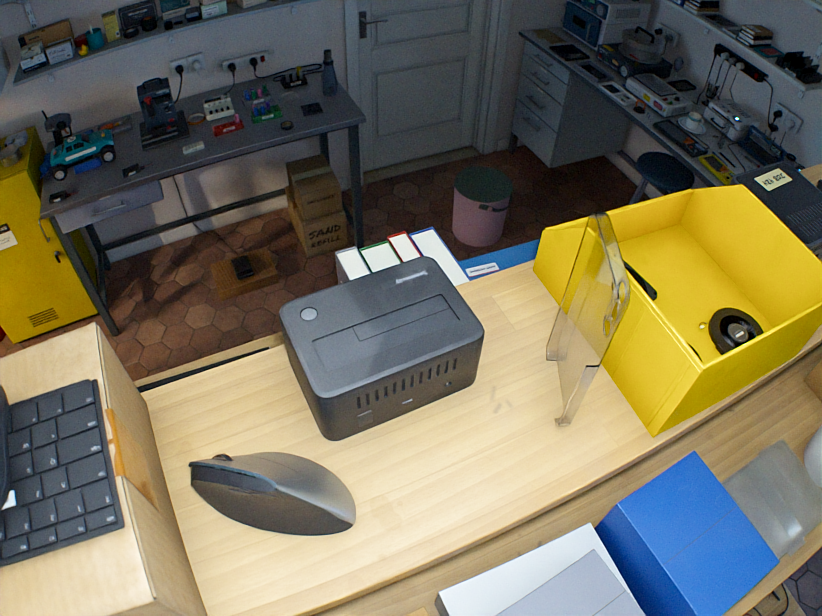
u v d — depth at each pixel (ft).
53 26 6.392
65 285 8.288
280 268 9.998
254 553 1.226
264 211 10.887
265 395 1.503
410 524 1.289
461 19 10.026
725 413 2.301
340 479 1.358
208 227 10.543
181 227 10.249
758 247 1.650
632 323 1.401
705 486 1.679
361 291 1.450
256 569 1.202
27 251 7.499
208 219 10.412
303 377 1.328
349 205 11.129
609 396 1.523
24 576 0.811
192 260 10.091
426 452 1.411
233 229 10.634
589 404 1.507
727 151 7.880
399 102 10.884
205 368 2.348
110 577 0.835
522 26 10.252
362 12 9.094
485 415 1.482
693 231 1.922
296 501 1.160
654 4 9.452
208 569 1.192
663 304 1.726
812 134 7.436
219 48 8.159
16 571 0.815
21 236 7.275
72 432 0.983
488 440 1.436
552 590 1.497
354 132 8.223
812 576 6.432
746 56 8.061
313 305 1.417
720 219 1.778
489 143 12.133
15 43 6.440
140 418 1.305
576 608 1.460
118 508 0.903
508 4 9.695
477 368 1.490
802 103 7.402
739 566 1.495
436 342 1.354
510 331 1.662
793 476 2.088
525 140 11.571
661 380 1.346
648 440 1.435
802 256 1.487
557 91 10.003
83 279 7.816
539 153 11.266
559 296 1.711
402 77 10.481
